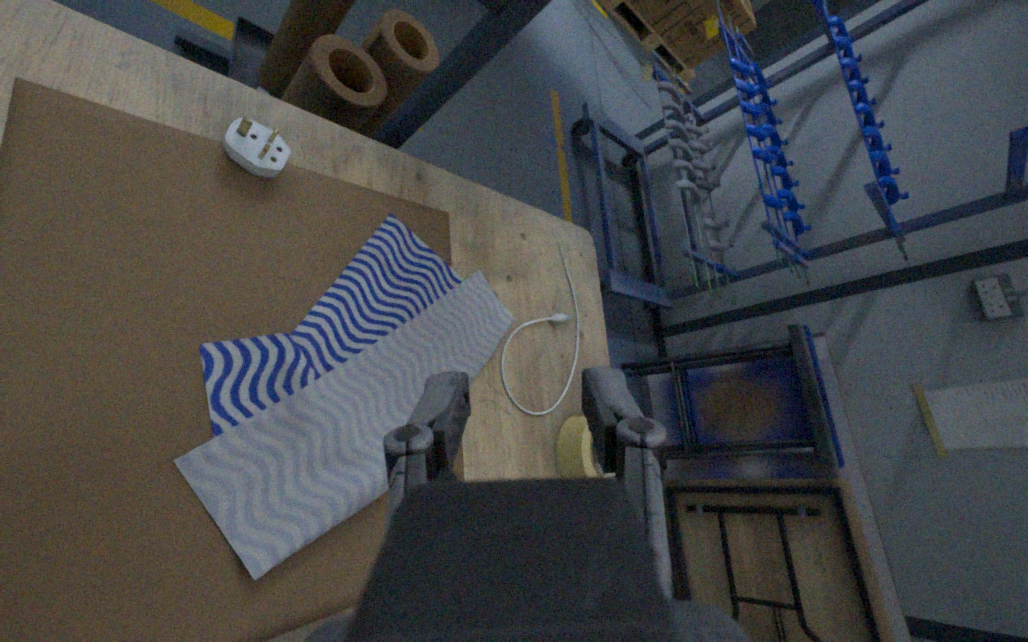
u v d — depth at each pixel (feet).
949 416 5.230
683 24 10.764
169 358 1.198
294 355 1.373
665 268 7.842
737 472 6.450
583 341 2.511
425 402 0.412
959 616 4.991
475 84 6.231
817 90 6.741
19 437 0.990
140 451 1.114
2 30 1.142
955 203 5.471
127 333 1.153
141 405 1.136
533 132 6.944
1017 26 5.345
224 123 1.447
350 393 1.502
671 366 6.609
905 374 5.558
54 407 1.036
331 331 1.515
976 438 5.062
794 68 6.681
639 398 7.201
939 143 5.661
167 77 1.367
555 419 2.195
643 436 0.341
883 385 5.691
